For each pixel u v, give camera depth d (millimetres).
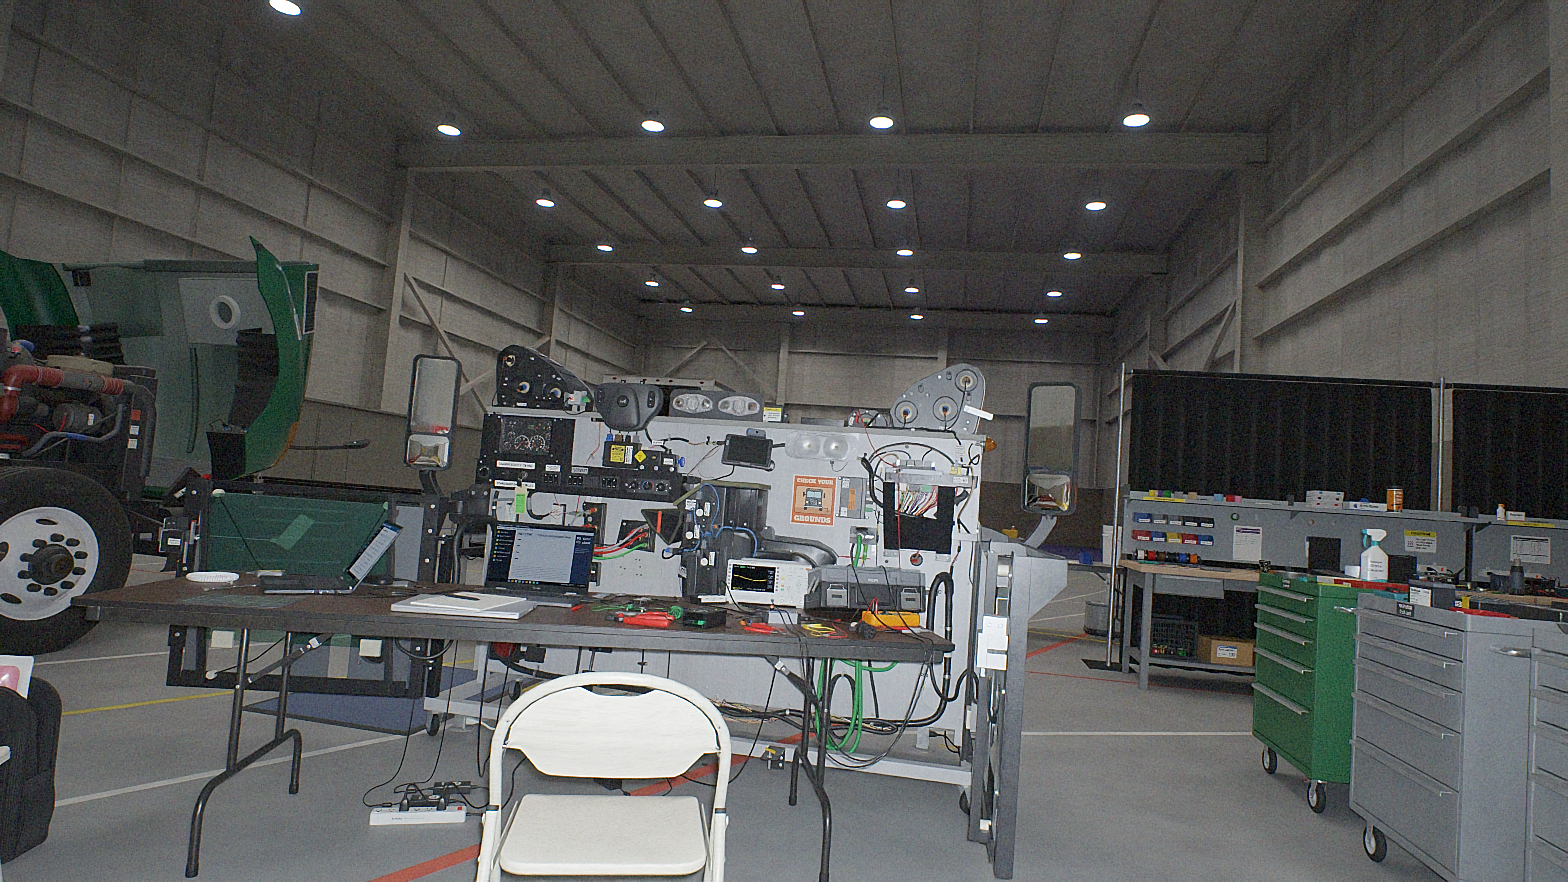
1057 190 22010
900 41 15493
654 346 38680
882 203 23976
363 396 20967
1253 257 17451
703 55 16527
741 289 35327
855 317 36524
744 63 16344
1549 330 8690
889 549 3461
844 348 36953
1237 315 17476
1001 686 2294
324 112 19117
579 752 1513
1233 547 6179
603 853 1536
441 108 19790
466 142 21209
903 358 36404
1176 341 23477
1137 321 29788
